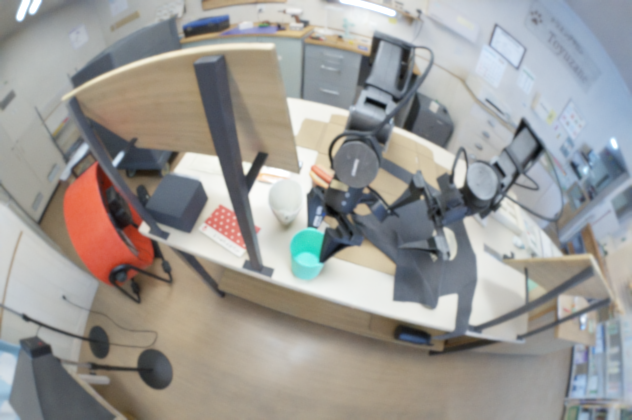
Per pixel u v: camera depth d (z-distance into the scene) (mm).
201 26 1246
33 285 699
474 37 577
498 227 578
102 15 922
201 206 597
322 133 719
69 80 1312
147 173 1736
